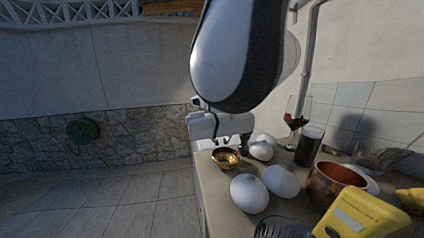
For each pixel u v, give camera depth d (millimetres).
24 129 1164
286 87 599
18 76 1007
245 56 62
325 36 372
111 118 1362
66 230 701
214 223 191
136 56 1230
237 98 80
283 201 217
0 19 900
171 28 1207
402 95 224
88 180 1270
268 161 358
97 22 1010
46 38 968
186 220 847
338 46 337
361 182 156
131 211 918
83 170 1456
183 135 1629
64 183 1183
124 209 933
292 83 558
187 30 1244
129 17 1058
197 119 264
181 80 1413
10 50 930
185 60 1347
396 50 229
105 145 1454
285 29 61
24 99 1086
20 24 863
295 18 473
